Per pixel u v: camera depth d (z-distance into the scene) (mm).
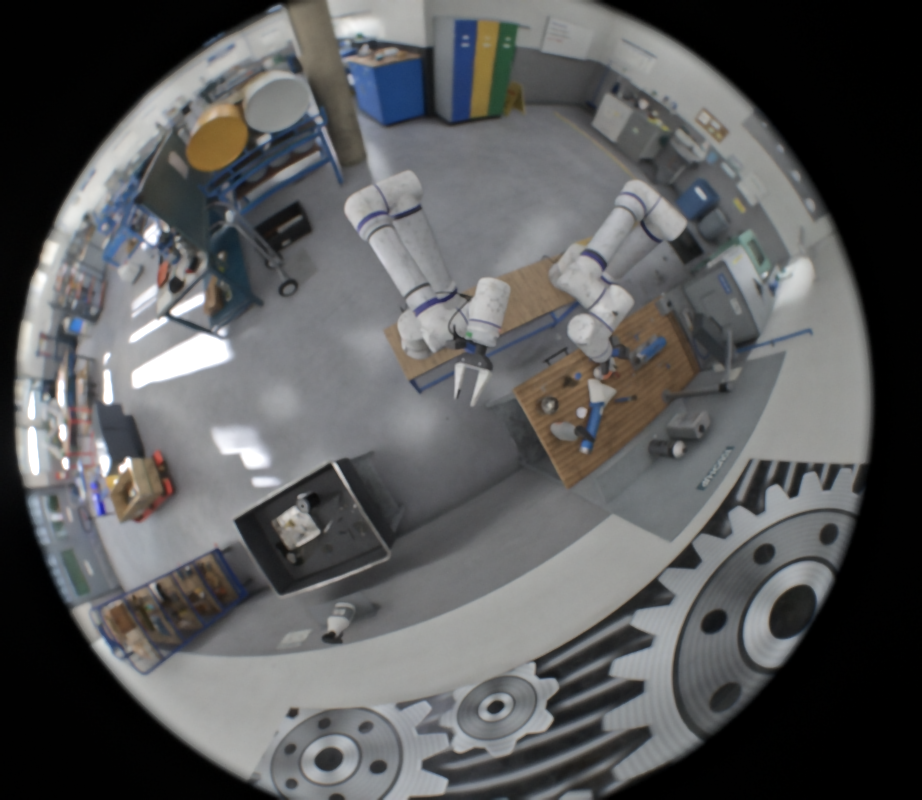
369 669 594
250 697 415
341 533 1467
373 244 817
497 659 485
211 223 1774
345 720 334
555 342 2197
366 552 1439
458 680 455
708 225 2130
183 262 1333
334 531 1468
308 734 261
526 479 1748
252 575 2003
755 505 321
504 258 2258
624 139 2242
